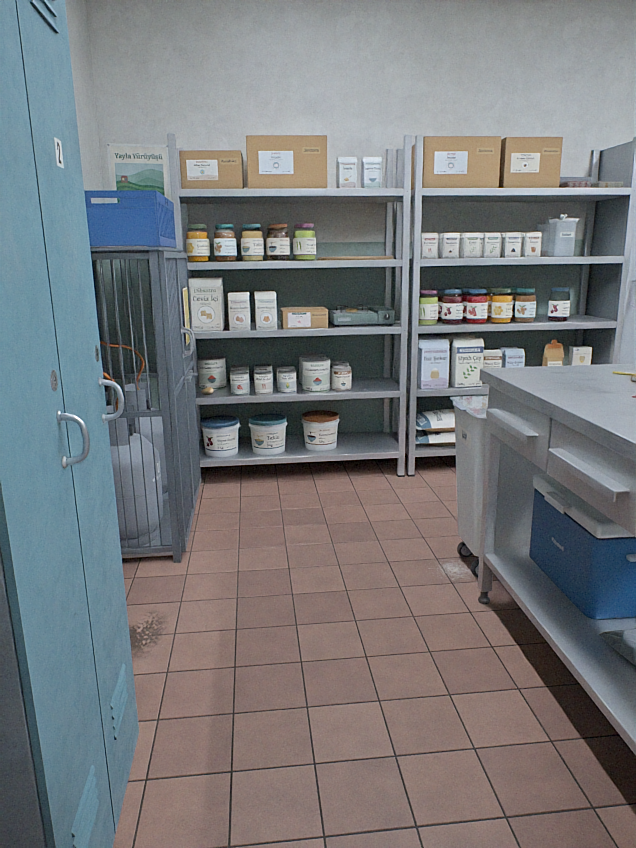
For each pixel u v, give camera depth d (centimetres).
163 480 310.5
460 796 146.2
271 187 314.4
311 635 209.3
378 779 151.3
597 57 355.1
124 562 261.6
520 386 181.0
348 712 173.7
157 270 230.9
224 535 285.7
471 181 323.6
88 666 115.5
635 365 212.1
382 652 199.8
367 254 368.8
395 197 329.7
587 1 347.2
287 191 313.0
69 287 113.1
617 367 208.9
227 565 257.8
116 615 139.2
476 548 239.8
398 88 348.0
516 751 159.2
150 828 139.1
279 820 140.7
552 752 158.8
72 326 114.0
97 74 330.5
